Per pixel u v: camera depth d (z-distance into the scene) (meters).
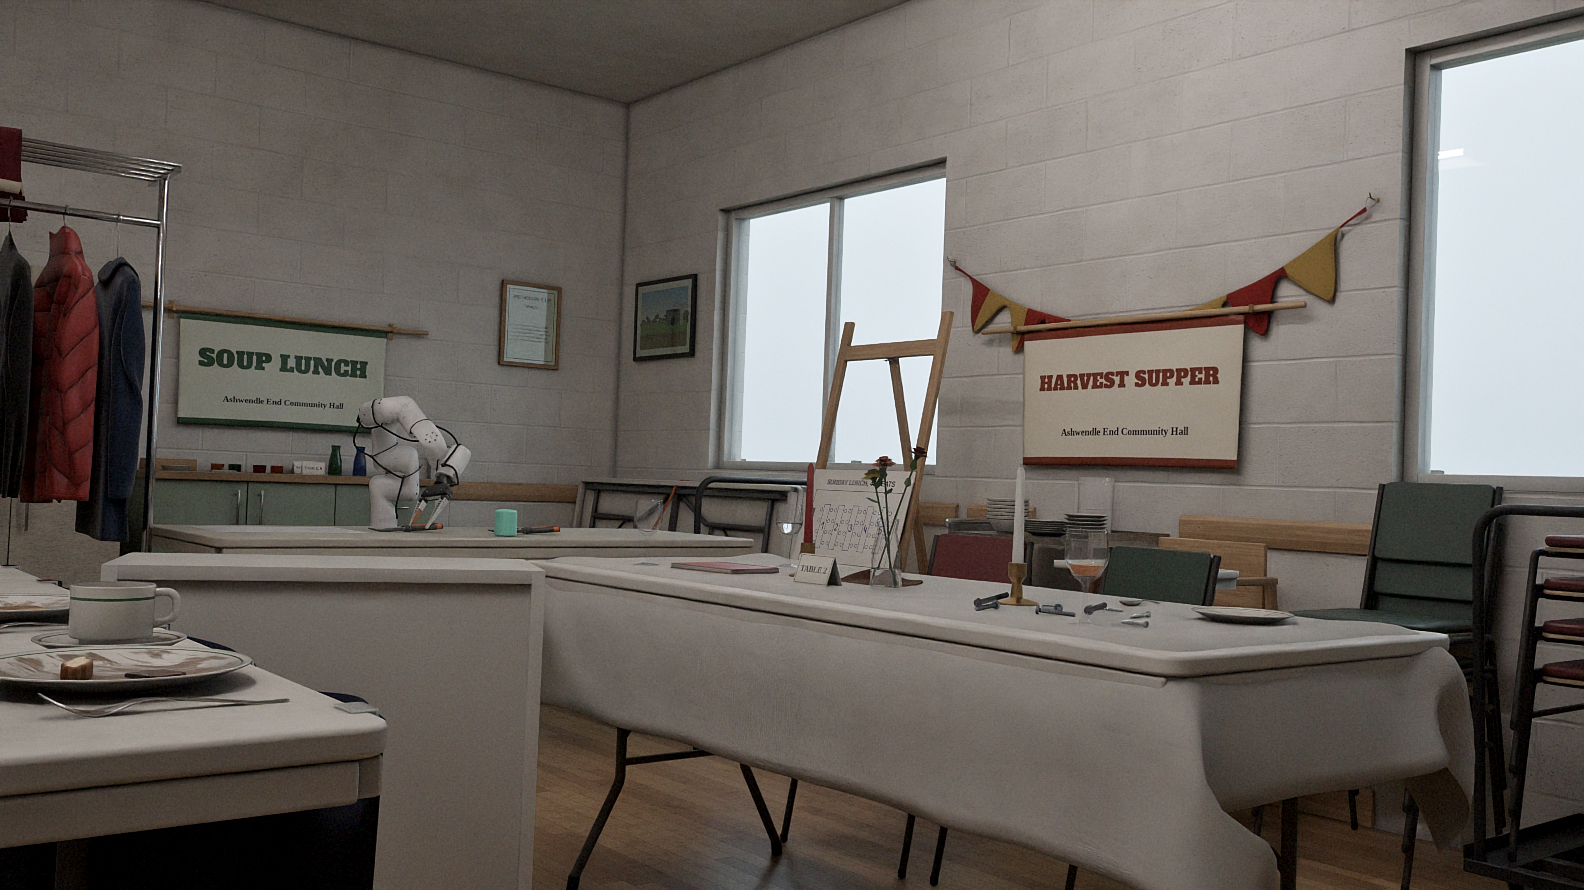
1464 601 3.715
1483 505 3.720
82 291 3.657
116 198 5.878
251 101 6.226
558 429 7.218
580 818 3.737
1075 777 1.848
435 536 4.151
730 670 2.476
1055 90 5.072
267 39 6.270
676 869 3.286
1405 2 4.029
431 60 6.765
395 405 4.656
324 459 6.441
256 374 6.208
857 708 2.198
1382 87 4.071
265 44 6.265
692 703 2.570
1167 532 4.595
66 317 3.637
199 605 2.409
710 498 6.294
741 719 2.447
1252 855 1.662
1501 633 3.734
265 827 1.383
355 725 1.085
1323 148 4.211
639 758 3.185
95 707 1.123
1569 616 3.602
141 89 5.939
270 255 6.281
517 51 6.617
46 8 5.711
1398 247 4.009
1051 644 1.911
